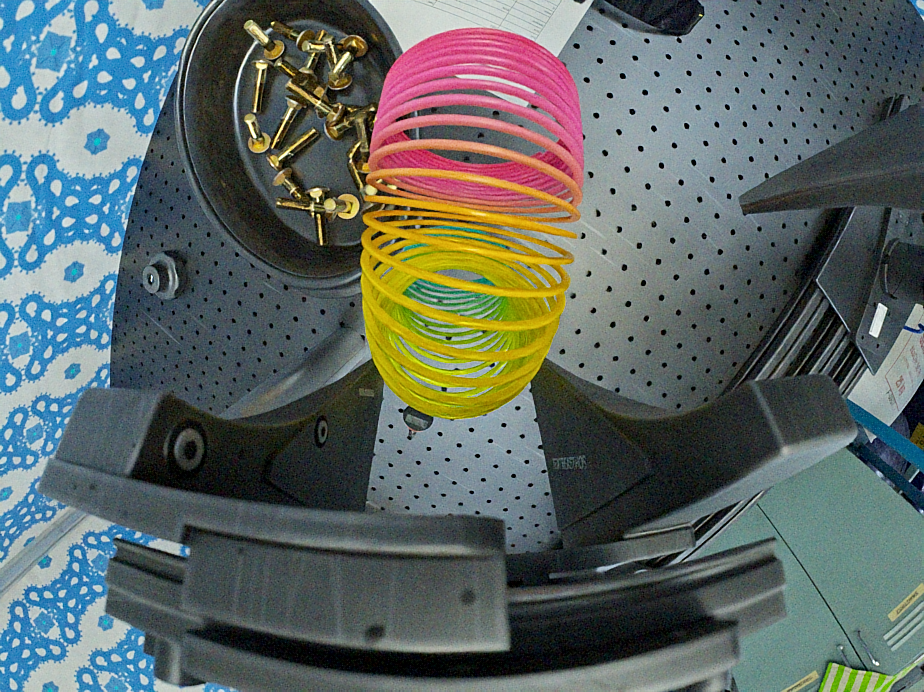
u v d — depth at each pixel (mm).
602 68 249
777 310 294
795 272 282
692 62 231
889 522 509
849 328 250
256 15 231
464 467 399
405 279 136
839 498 723
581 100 262
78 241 286
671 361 329
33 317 258
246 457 52
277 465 61
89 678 240
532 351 94
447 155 294
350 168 288
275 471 60
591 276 314
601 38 238
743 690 600
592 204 293
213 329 384
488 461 392
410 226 257
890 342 242
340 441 96
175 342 400
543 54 72
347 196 302
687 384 334
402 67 77
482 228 129
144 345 411
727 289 297
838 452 809
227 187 283
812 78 203
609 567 387
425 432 389
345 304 352
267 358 385
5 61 93
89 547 414
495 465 399
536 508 408
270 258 281
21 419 274
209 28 212
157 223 347
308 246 315
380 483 423
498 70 67
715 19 208
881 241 209
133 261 369
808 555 723
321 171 302
